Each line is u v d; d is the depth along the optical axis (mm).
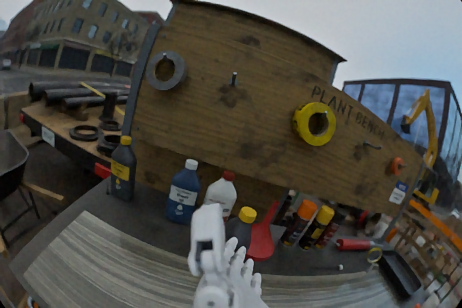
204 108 564
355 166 615
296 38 646
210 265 74
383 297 298
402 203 688
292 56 673
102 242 329
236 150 603
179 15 620
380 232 2131
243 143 596
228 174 514
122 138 471
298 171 623
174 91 548
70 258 223
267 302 332
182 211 524
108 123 1449
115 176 497
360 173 625
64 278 166
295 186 640
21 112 774
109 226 391
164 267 357
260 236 505
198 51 510
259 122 575
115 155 480
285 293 369
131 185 521
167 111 568
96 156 884
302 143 592
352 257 574
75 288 166
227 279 84
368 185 642
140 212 512
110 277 253
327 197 656
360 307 285
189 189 501
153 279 308
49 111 1084
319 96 543
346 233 2341
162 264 363
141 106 562
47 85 992
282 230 691
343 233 2323
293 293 371
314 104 475
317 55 664
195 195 513
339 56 636
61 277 162
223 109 565
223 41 499
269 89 543
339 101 544
